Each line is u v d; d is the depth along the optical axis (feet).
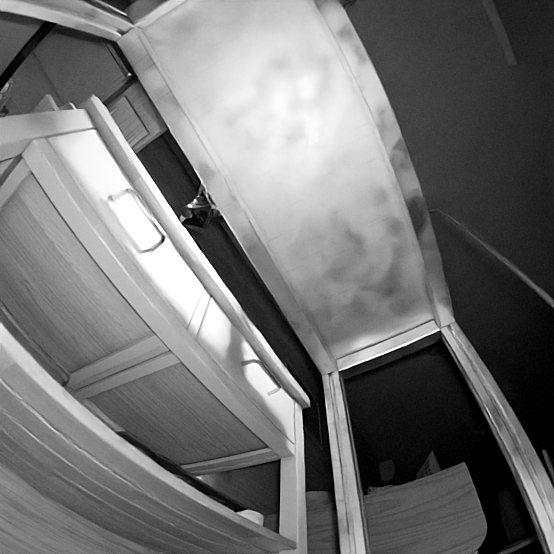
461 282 7.795
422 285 1.997
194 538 1.479
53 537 1.330
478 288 7.875
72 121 1.358
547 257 7.277
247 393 1.952
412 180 1.536
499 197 6.551
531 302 8.077
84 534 1.542
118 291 1.577
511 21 4.032
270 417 2.082
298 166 1.648
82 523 1.586
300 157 1.623
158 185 4.980
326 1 1.111
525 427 11.833
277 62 1.374
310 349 2.130
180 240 1.937
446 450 12.310
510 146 5.893
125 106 3.082
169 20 1.249
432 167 6.341
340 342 2.255
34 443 1.004
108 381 1.881
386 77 5.451
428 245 1.719
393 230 1.813
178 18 1.246
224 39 1.313
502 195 6.517
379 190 1.696
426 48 5.044
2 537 1.027
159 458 1.195
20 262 1.502
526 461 1.056
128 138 3.274
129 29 1.164
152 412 2.105
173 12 1.227
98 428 0.899
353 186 1.692
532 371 9.699
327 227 1.820
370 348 2.245
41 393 0.798
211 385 1.769
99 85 3.150
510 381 9.927
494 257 7.375
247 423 1.952
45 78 2.962
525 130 5.643
